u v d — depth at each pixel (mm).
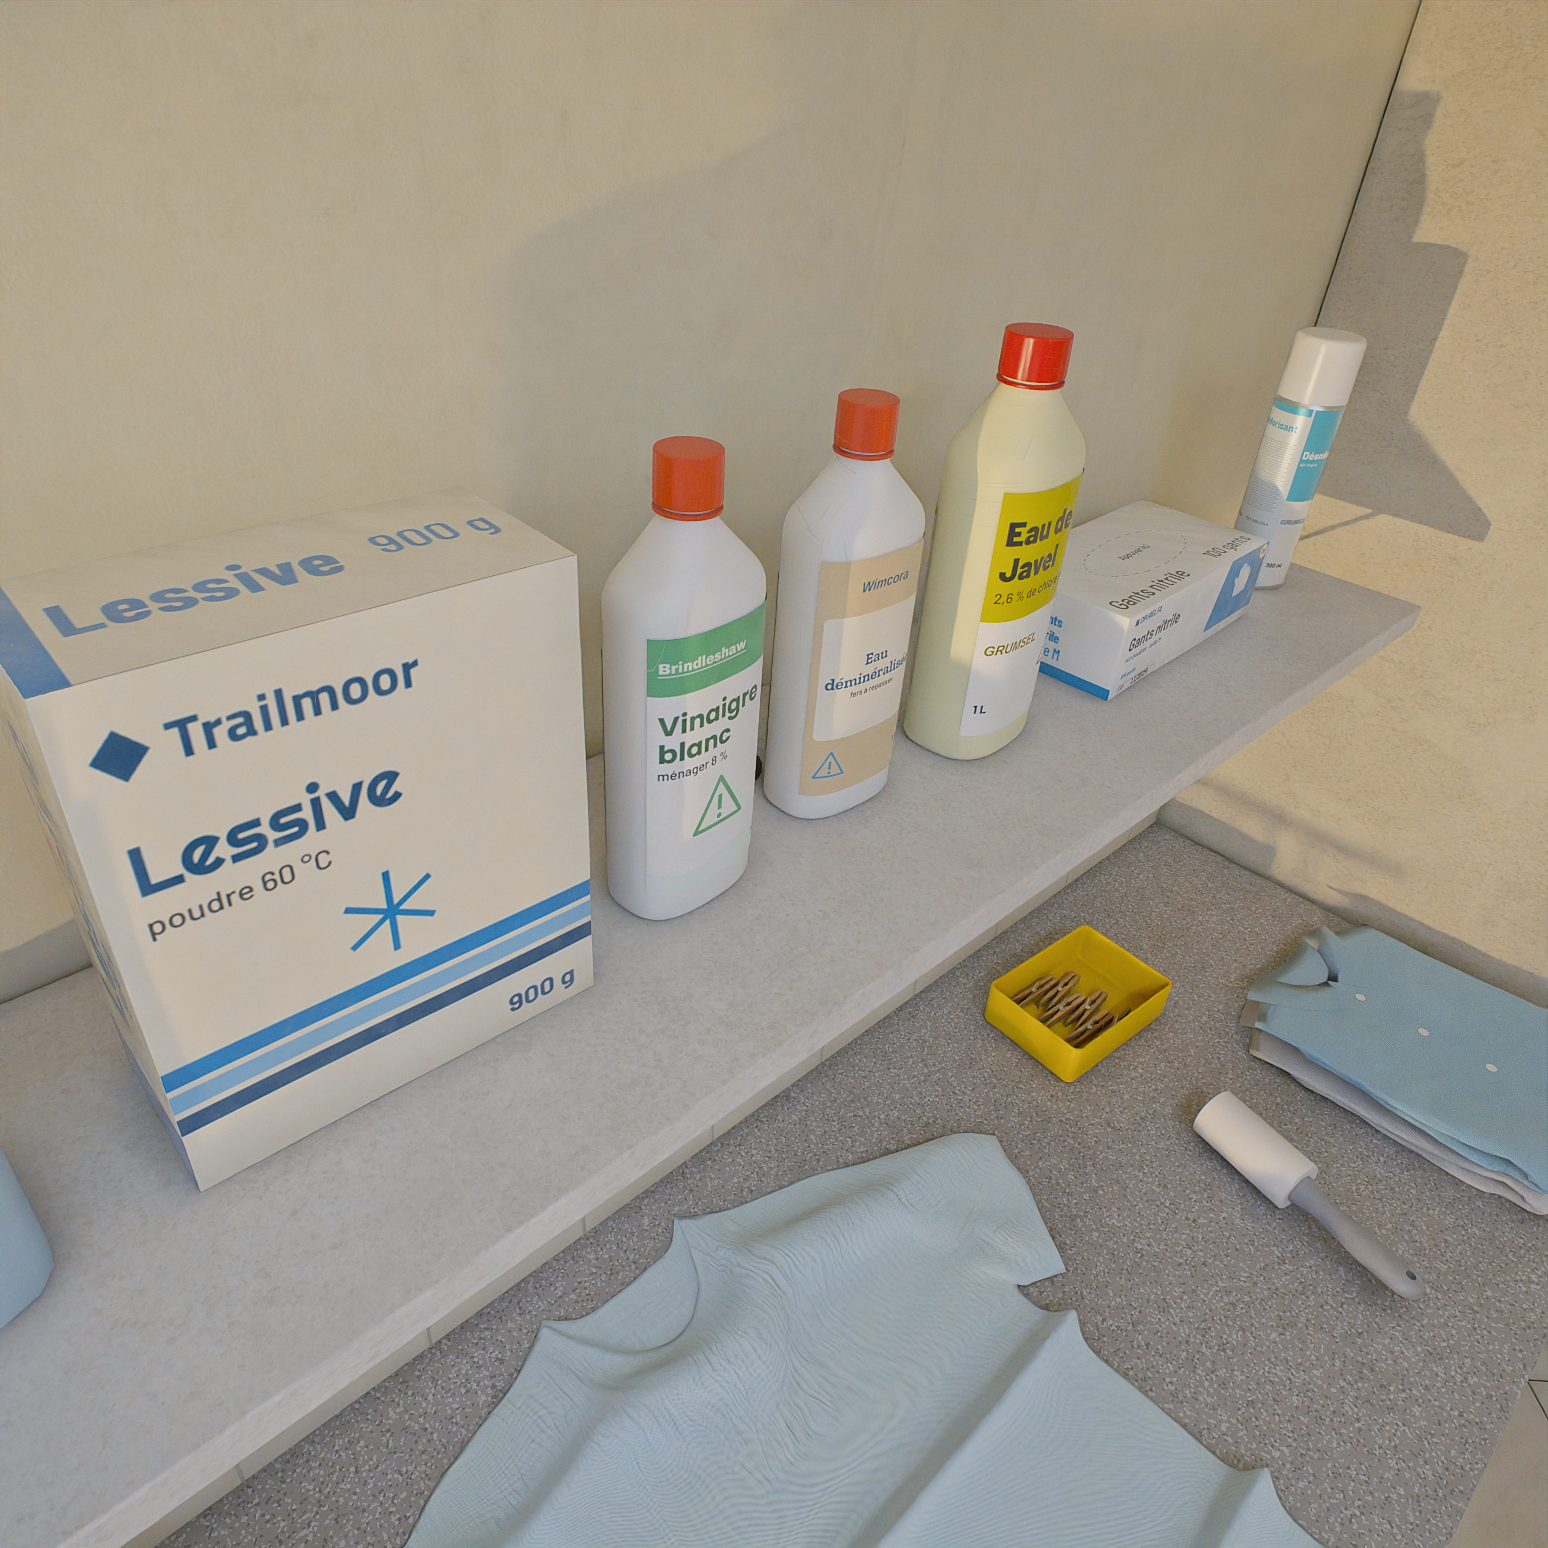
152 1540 771
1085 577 846
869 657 632
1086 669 829
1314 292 1170
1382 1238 1031
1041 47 727
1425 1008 1223
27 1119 476
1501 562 1155
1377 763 1321
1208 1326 950
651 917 597
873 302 725
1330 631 950
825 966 579
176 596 380
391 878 441
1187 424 1106
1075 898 1410
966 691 717
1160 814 1566
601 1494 802
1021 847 674
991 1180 1050
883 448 578
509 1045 524
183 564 400
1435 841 1304
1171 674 869
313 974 437
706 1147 1070
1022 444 636
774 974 573
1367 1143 1120
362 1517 796
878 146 669
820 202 658
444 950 478
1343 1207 1056
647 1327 919
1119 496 1075
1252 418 1204
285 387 495
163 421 467
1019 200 780
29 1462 368
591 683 704
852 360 736
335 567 406
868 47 632
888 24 634
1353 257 1155
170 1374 393
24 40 385
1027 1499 826
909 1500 797
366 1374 856
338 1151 471
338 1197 453
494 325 550
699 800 565
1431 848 1310
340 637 379
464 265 526
